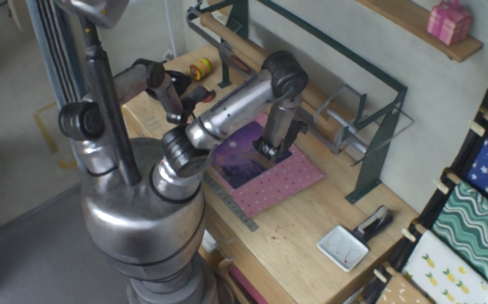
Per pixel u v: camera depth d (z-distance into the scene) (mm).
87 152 1271
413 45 1293
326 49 1642
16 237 2591
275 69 1071
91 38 922
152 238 1251
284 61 1070
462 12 1024
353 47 1518
